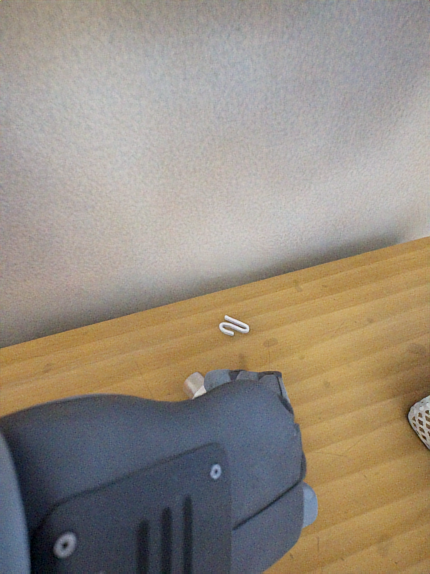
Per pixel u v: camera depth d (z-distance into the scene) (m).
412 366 0.188
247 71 0.160
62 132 0.156
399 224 0.312
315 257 0.313
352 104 0.193
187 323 0.234
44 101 0.144
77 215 0.195
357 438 0.159
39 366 0.215
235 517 0.060
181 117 0.168
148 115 0.162
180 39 0.141
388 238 0.326
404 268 0.260
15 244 0.198
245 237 0.258
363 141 0.218
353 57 0.171
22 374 0.211
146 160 0.181
